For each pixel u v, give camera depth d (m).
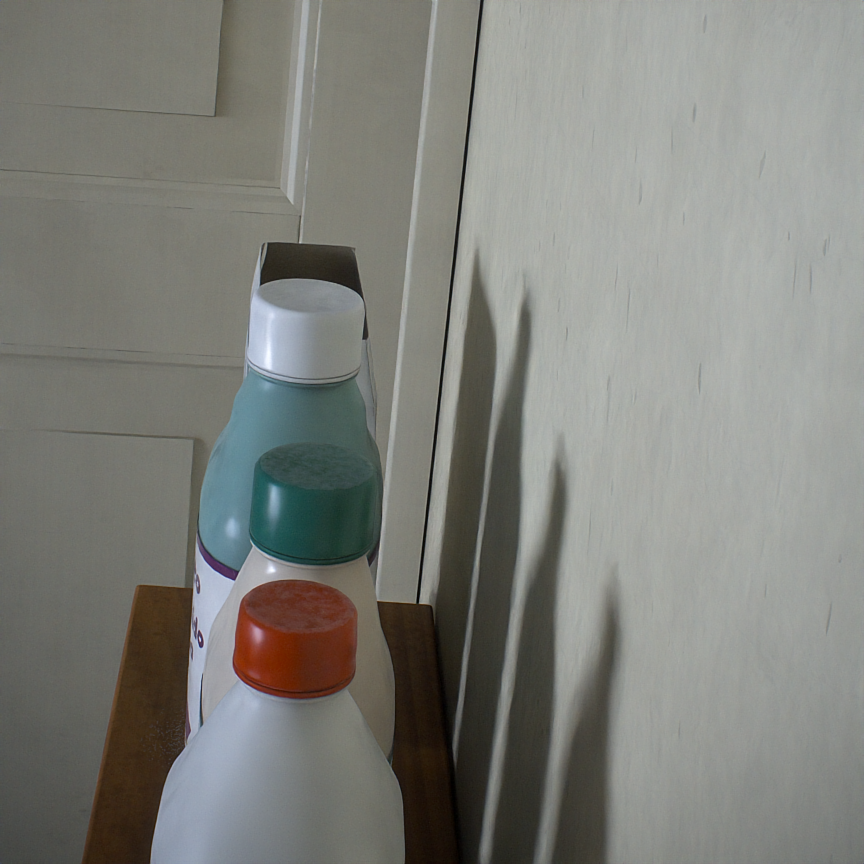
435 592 1.095
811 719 0.343
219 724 0.519
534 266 0.777
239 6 1.178
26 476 1.257
